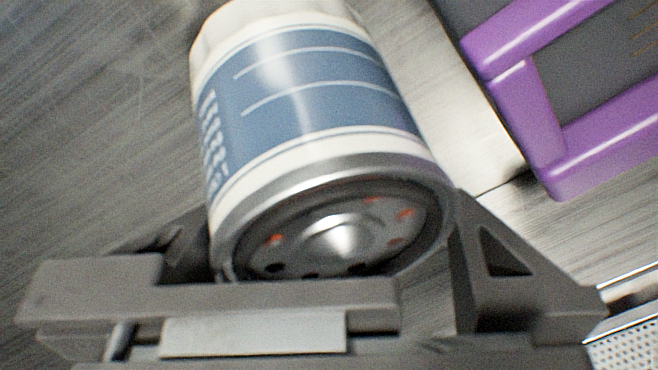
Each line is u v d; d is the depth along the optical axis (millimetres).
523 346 96
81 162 209
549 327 123
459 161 292
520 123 177
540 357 87
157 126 204
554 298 120
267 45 138
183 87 191
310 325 98
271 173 113
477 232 140
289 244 133
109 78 179
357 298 99
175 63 181
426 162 120
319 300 99
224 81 140
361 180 115
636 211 282
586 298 119
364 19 188
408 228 145
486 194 332
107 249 267
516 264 131
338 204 123
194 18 168
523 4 146
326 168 109
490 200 329
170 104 196
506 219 318
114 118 194
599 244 284
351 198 114
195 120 156
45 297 107
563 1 138
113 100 187
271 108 124
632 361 251
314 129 117
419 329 315
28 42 159
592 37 173
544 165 208
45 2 150
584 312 117
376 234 139
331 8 156
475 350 97
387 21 192
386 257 158
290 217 113
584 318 119
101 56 170
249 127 125
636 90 202
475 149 285
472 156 291
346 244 150
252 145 121
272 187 110
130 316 102
